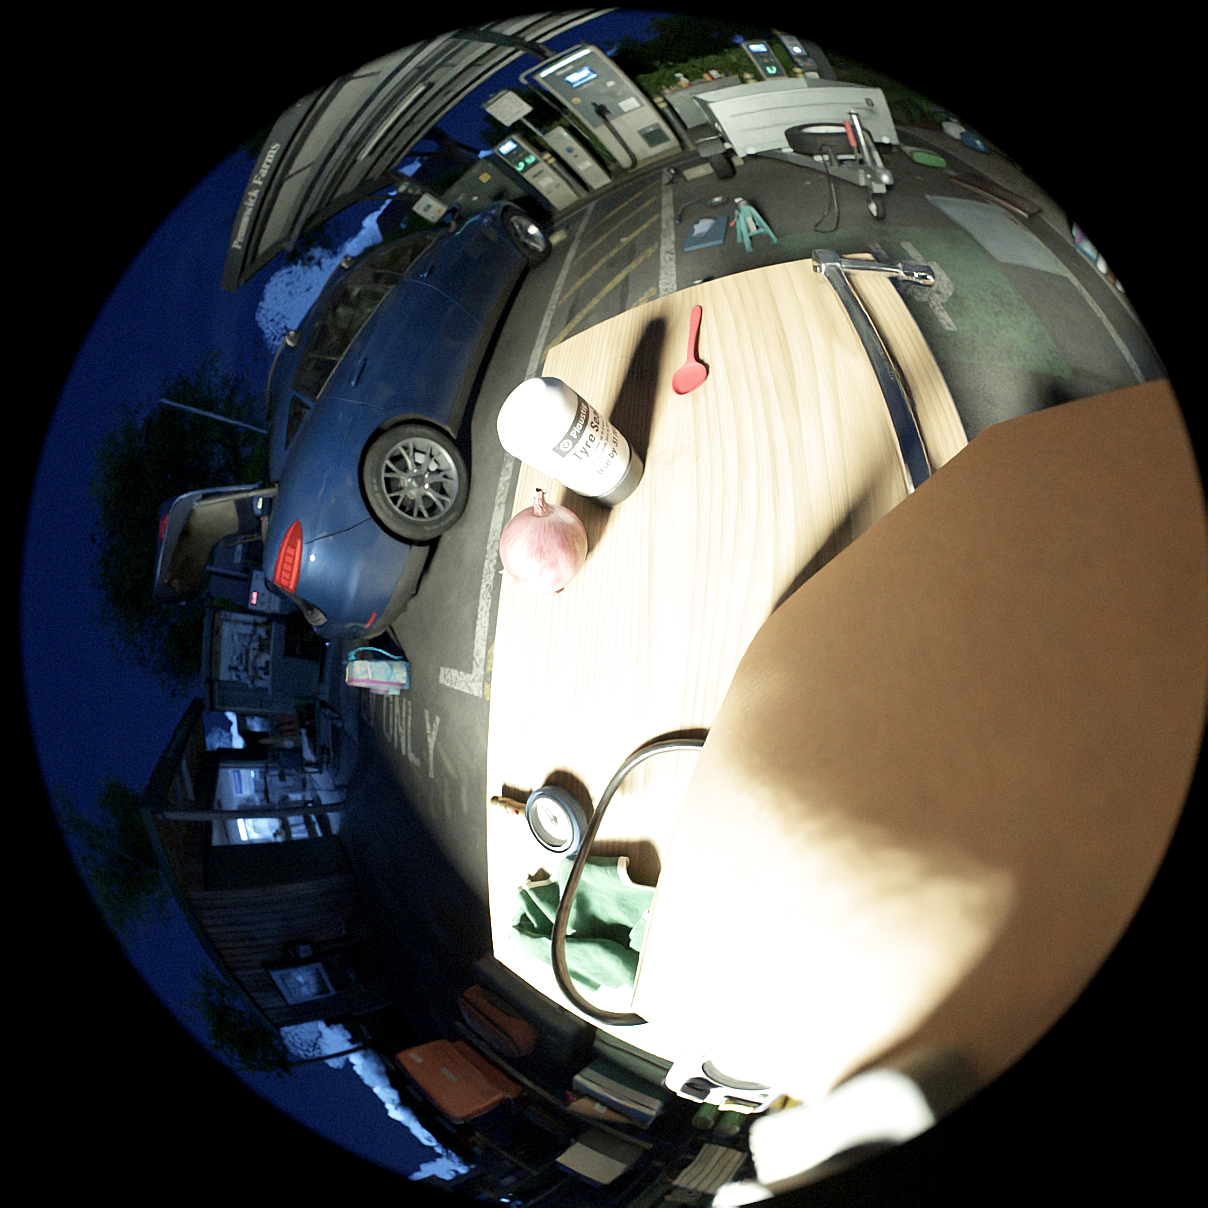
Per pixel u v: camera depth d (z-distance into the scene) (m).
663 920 0.106
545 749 0.318
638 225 1.575
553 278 2.003
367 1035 1.515
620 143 1.397
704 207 1.260
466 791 1.585
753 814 0.068
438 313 1.495
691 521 0.266
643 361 0.318
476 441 2.006
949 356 0.603
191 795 2.203
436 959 1.757
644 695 0.268
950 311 0.563
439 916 1.712
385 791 2.244
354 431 1.250
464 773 1.607
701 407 0.273
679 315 0.301
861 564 0.118
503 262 1.819
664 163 1.665
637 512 0.295
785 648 0.132
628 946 0.219
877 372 0.165
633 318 0.339
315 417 1.128
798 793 0.054
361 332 1.211
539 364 1.773
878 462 0.188
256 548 3.176
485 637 1.613
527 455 0.226
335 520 1.248
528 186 2.419
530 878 0.309
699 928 0.067
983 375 0.535
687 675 0.251
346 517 1.292
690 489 0.270
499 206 1.558
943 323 0.592
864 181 0.426
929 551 0.071
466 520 1.886
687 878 0.098
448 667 1.784
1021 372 0.431
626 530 0.299
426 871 1.813
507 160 1.666
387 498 1.477
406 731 2.042
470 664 1.662
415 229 6.889
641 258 1.466
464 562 1.823
